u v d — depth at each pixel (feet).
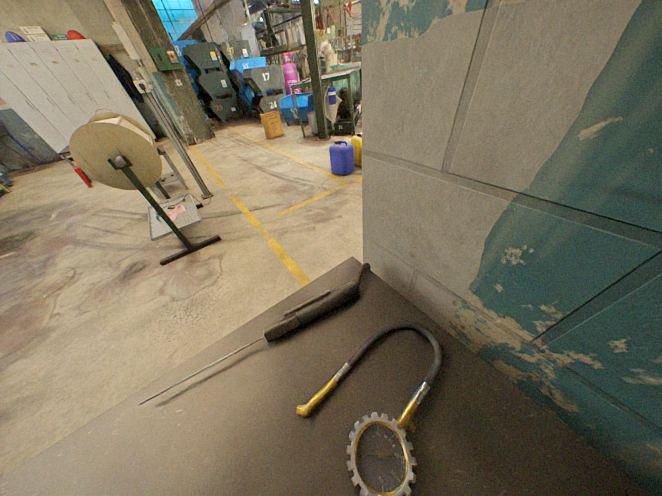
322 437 0.817
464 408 0.839
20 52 11.856
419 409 0.850
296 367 1.012
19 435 3.152
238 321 4.187
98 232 7.312
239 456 0.801
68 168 13.731
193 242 6.323
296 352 1.064
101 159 4.243
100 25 13.680
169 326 4.262
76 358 3.956
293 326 1.108
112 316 4.590
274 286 4.756
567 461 0.713
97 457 0.842
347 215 6.572
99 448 0.862
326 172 9.199
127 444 0.862
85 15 13.204
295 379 0.974
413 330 1.088
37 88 12.716
